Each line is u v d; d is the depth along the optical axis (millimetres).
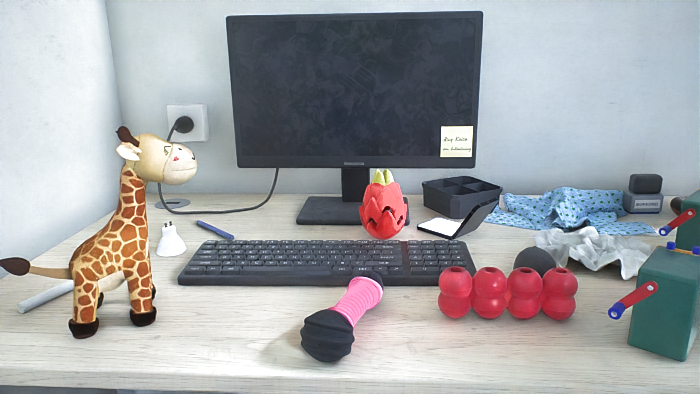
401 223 913
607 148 1156
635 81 1112
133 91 1196
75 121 1040
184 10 1137
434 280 750
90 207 1094
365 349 603
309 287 758
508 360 578
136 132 1223
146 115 1210
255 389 565
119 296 740
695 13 1066
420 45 974
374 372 561
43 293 720
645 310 582
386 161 1042
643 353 587
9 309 708
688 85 1106
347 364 575
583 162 1168
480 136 1168
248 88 1020
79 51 1052
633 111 1129
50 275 644
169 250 877
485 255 862
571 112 1139
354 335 632
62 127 999
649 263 587
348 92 1008
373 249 842
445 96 997
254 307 703
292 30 983
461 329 642
